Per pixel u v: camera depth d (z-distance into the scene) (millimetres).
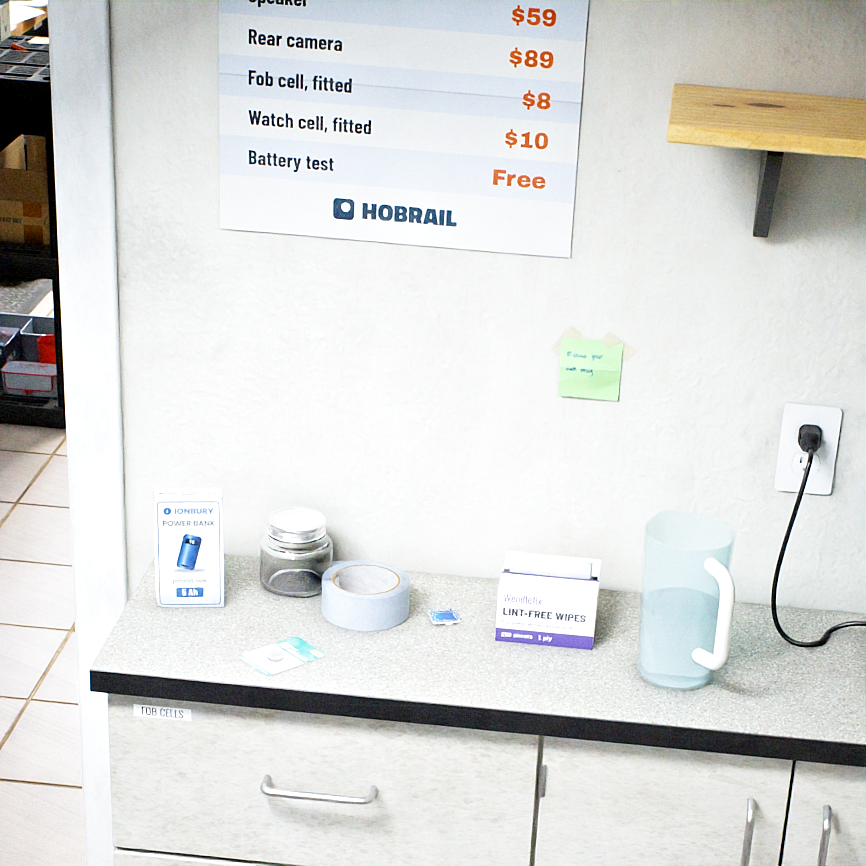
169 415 2739
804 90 2473
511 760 2552
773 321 2607
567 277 2605
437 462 2736
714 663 2487
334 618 2653
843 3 2424
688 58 2469
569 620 2623
